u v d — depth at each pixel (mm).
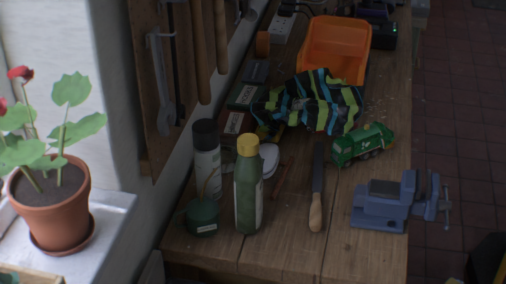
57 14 847
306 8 2078
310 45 1611
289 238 1223
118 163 1011
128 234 1094
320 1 2124
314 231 1226
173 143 1213
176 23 1130
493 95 3259
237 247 1206
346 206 1294
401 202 1206
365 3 1926
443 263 2310
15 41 895
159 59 995
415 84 3352
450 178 2712
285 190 1338
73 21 848
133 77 1027
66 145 867
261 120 1478
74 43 872
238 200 1179
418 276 2266
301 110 1480
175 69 1096
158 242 1277
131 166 1070
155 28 970
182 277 1299
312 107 1446
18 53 908
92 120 827
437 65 3520
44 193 869
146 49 997
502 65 3524
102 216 990
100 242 943
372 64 1769
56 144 873
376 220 1241
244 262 1175
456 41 3764
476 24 3962
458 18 4033
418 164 2797
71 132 892
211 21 1371
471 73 3447
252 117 1521
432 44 3728
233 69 1771
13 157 753
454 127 3027
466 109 3153
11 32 886
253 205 1181
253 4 1611
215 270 1285
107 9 886
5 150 764
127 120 1025
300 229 1243
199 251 1198
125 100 1005
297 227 1247
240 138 1135
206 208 1201
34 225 868
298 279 1167
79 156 1015
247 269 1184
